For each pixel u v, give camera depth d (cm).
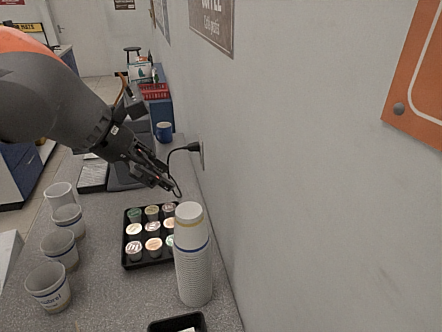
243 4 39.1
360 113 19.5
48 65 38.8
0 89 33.9
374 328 21.1
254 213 47.5
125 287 77.1
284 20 28.3
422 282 16.4
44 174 289.2
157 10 266.1
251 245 52.0
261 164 40.9
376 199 19.1
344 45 20.1
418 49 14.4
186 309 71.6
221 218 78.8
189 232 58.6
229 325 68.0
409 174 16.2
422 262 16.2
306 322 32.8
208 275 68.3
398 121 16.3
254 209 47.2
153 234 90.4
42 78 37.5
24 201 249.6
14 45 37.3
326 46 22.2
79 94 42.8
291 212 33.0
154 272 81.2
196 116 100.8
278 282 40.3
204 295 70.6
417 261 16.5
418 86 14.7
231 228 67.4
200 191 113.9
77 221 87.4
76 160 136.0
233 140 54.7
